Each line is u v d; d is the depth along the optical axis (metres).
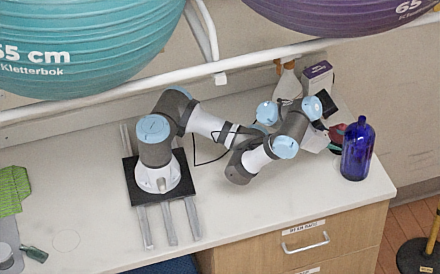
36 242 2.234
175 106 2.272
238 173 2.204
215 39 1.821
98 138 2.490
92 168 2.410
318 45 1.881
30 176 2.392
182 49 2.443
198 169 2.403
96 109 2.476
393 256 3.218
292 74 2.396
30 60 1.529
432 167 3.298
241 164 2.190
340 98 2.592
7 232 2.253
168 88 2.318
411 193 3.376
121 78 1.670
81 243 2.231
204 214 2.293
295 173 2.389
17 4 1.460
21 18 1.472
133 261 2.190
